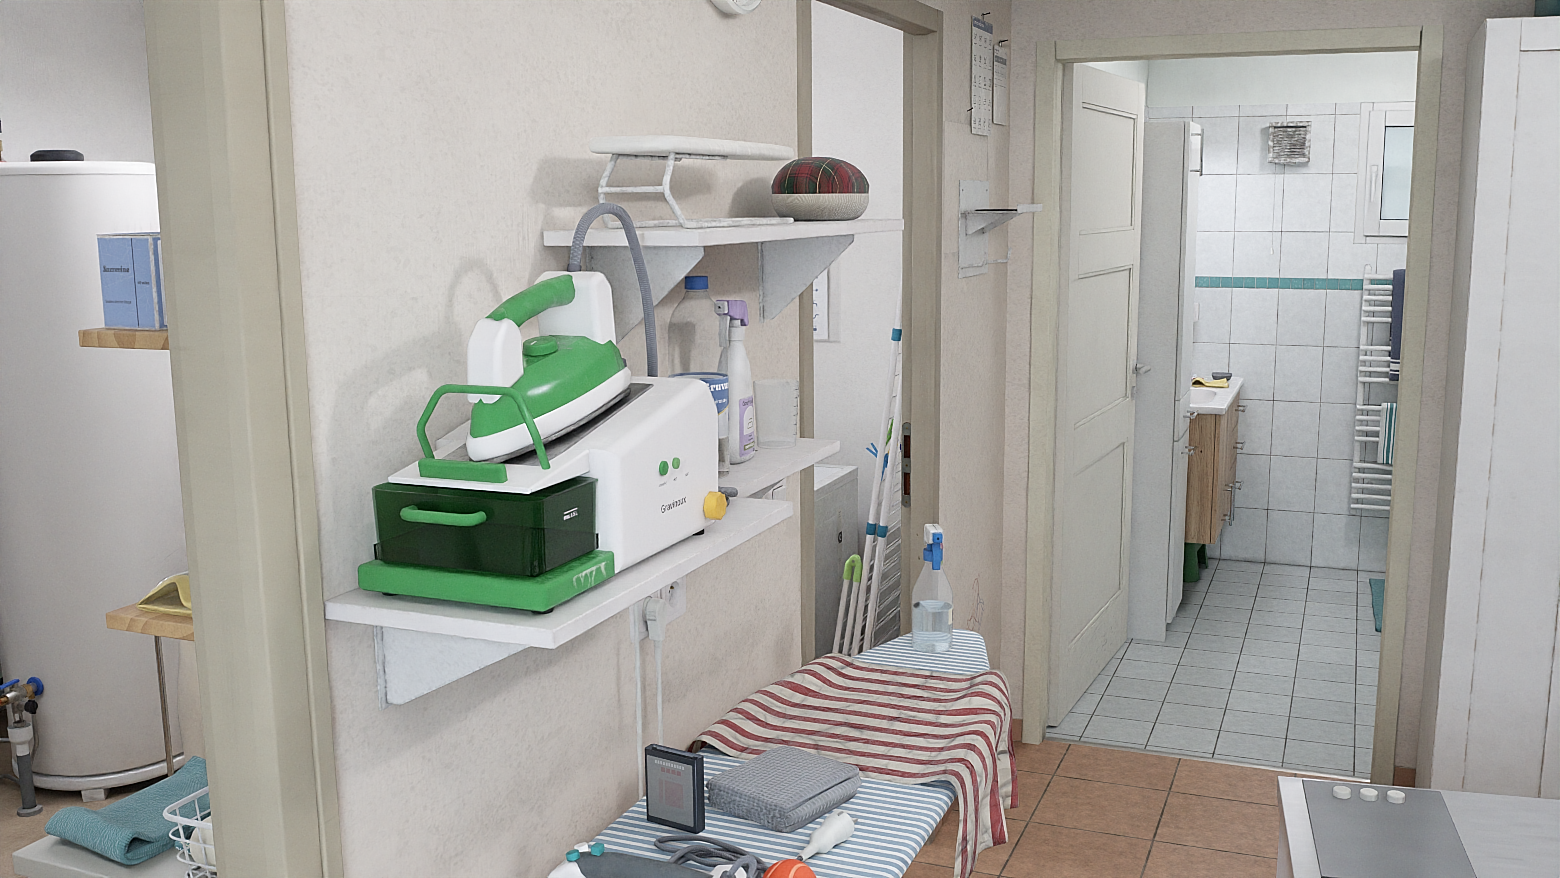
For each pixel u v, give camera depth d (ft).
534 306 4.818
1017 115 13.162
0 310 12.036
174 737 13.231
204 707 4.514
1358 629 17.668
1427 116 11.819
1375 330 19.823
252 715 4.426
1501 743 10.633
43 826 12.313
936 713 7.012
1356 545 20.400
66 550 12.419
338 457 4.691
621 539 4.818
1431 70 11.748
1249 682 15.798
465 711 5.465
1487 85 9.916
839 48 13.703
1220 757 13.692
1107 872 11.382
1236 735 14.247
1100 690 15.608
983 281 12.606
